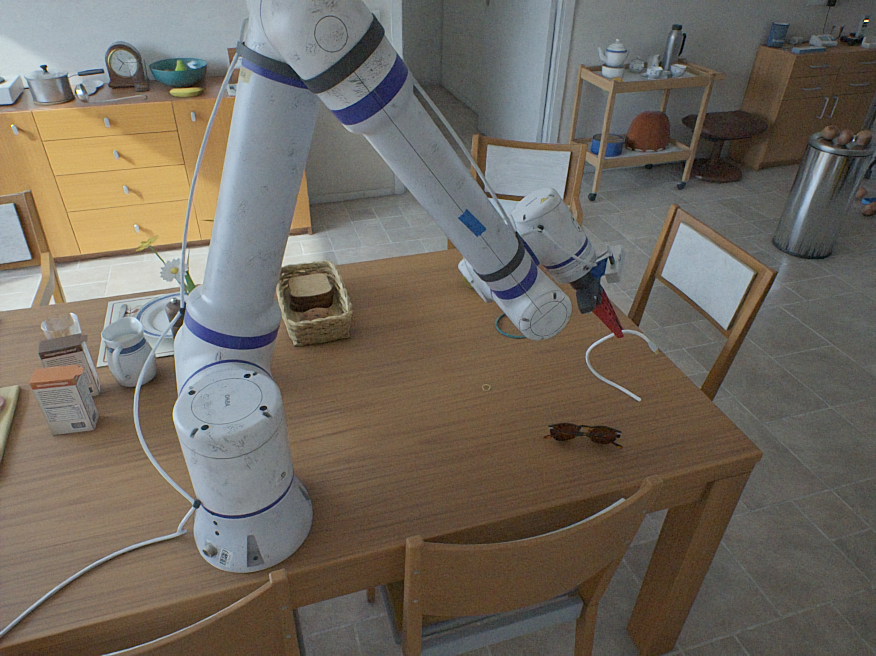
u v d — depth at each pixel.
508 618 1.308
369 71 0.759
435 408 1.358
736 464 1.256
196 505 0.989
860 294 3.194
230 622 0.882
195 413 0.927
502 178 2.519
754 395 2.557
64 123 2.960
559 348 1.537
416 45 6.125
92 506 1.139
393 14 3.528
